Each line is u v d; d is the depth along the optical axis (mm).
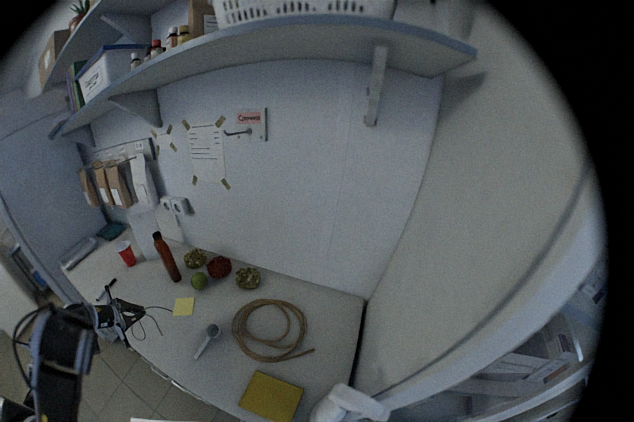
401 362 266
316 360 524
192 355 530
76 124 483
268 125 440
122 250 724
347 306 657
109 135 654
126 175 699
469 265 162
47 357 122
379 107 312
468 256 167
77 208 882
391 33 109
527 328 76
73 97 352
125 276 760
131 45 252
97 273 771
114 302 407
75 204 860
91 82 285
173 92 444
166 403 1084
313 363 517
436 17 107
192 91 429
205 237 835
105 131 645
